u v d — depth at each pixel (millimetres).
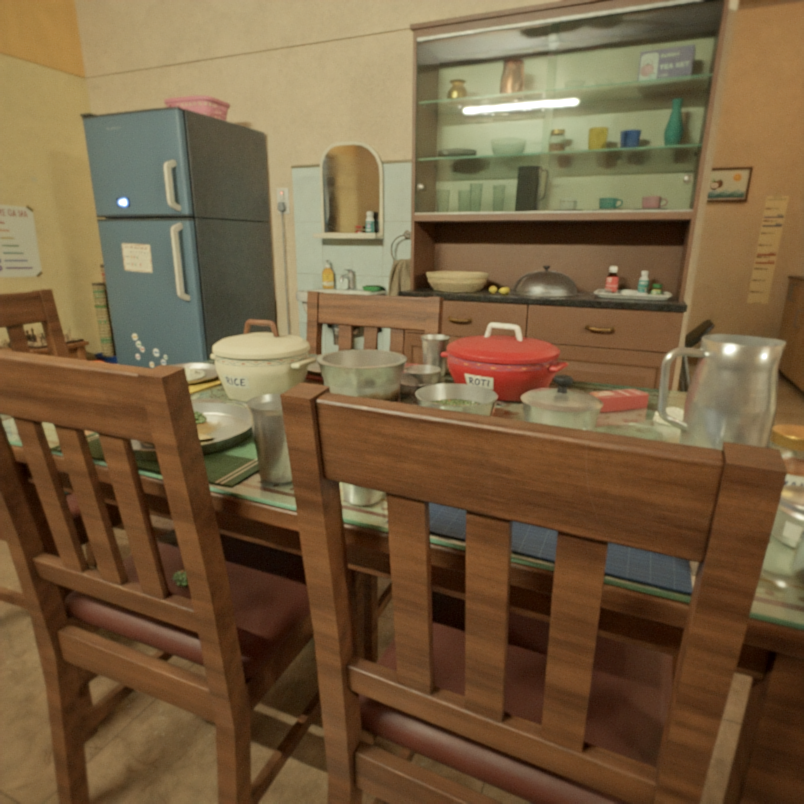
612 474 424
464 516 660
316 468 552
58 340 1642
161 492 775
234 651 781
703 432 810
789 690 543
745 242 4716
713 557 407
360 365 1158
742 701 1332
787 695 545
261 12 2969
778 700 550
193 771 1142
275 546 801
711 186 4703
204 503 686
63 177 3524
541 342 1208
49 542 1070
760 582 551
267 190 3212
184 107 2832
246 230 3086
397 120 2838
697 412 816
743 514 386
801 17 4200
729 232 4744
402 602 588
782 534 609
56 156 3467
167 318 2895
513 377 1109
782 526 608
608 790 551
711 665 441
